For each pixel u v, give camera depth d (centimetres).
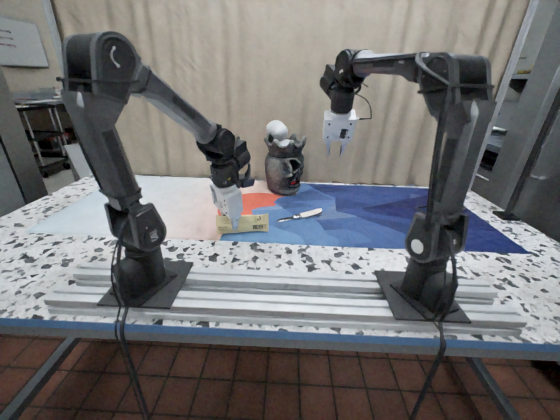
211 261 69.3
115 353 131.9
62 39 106.1
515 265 72.0
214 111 115.1
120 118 118.1
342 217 94.2
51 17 99.7
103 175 41.7
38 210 91.9
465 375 127.5
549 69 121.3
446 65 38.9
